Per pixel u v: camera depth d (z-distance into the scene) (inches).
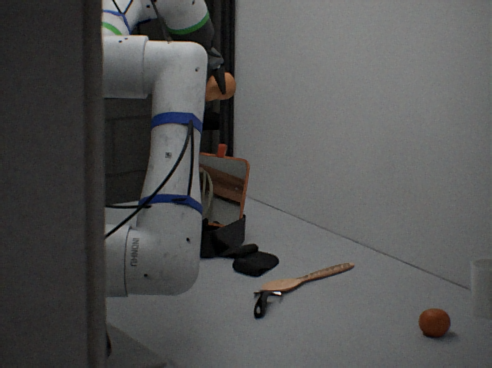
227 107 150.26
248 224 139.98
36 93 32.49
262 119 146.23
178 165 103.25
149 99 195.59
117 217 141.72
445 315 109.37
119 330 109.04
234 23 148.40
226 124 150.67
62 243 33.74
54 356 34.31
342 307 116.15
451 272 123.03
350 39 131.46
